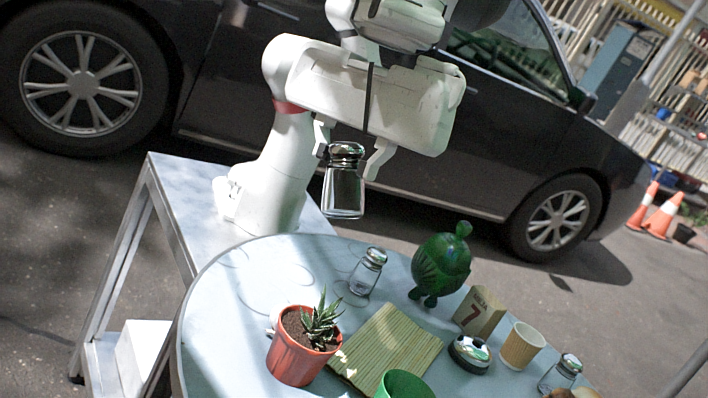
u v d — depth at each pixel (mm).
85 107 2439
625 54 6426
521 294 3328
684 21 6656
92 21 2219
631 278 4471
